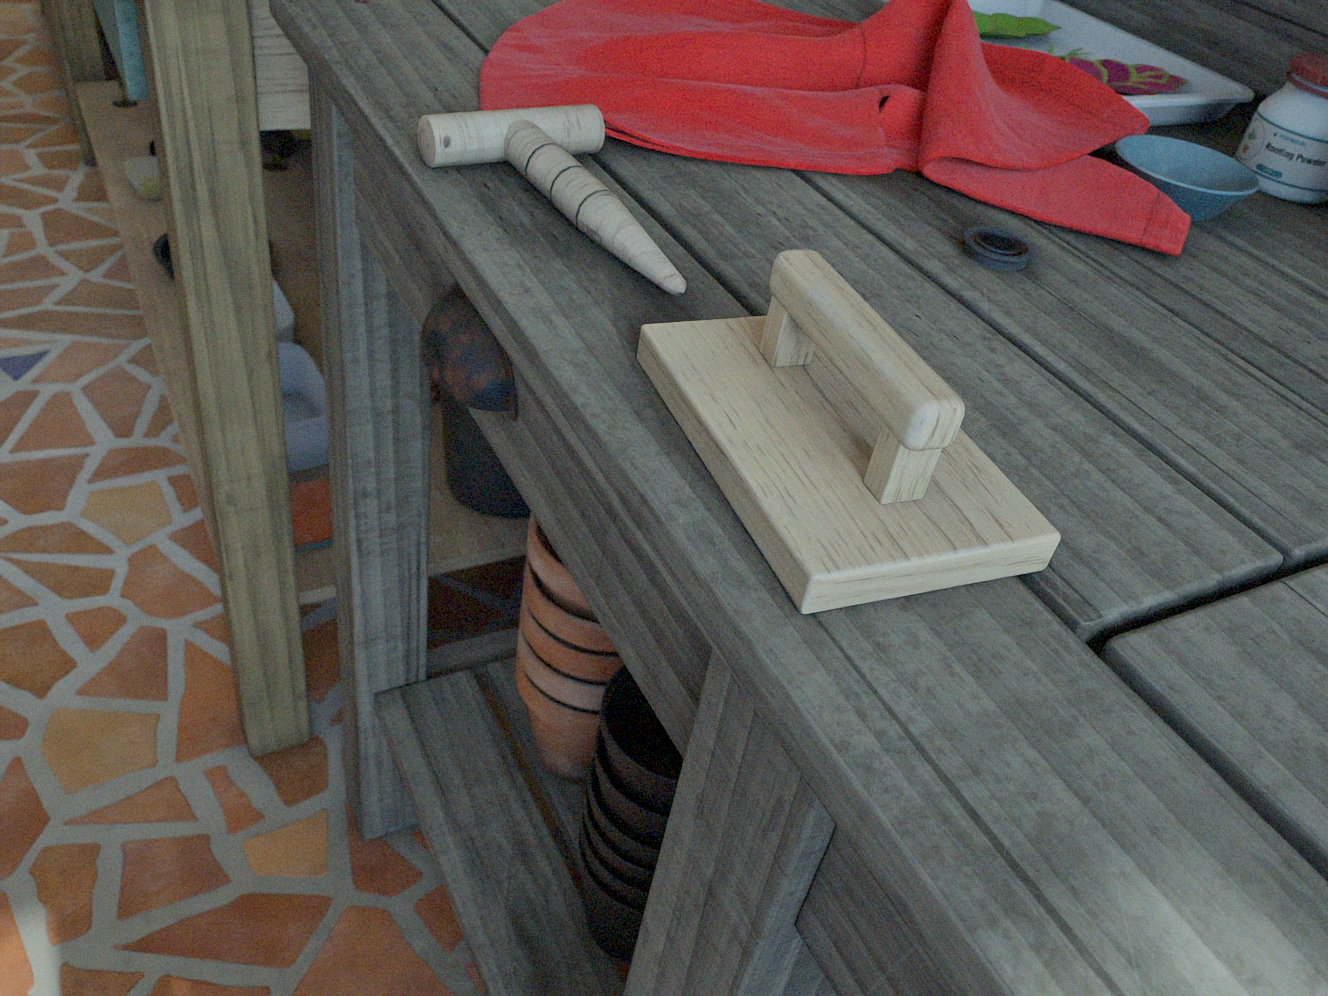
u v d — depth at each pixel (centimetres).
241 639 115.8
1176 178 64.5
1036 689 31.0
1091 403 44.6
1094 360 46.7
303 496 135.7
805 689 29.8
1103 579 35.3
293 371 151.2
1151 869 26.8
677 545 34.1
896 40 65.7
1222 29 77.0
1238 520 39.1
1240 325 51.5
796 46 65.1
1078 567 35.6
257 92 84.4
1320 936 26.0
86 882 113.9
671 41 65.5
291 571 113.1
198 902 114.0
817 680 30.1
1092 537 37.0
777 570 32.9
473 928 89.6
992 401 42.9
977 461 36.7
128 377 181.4
